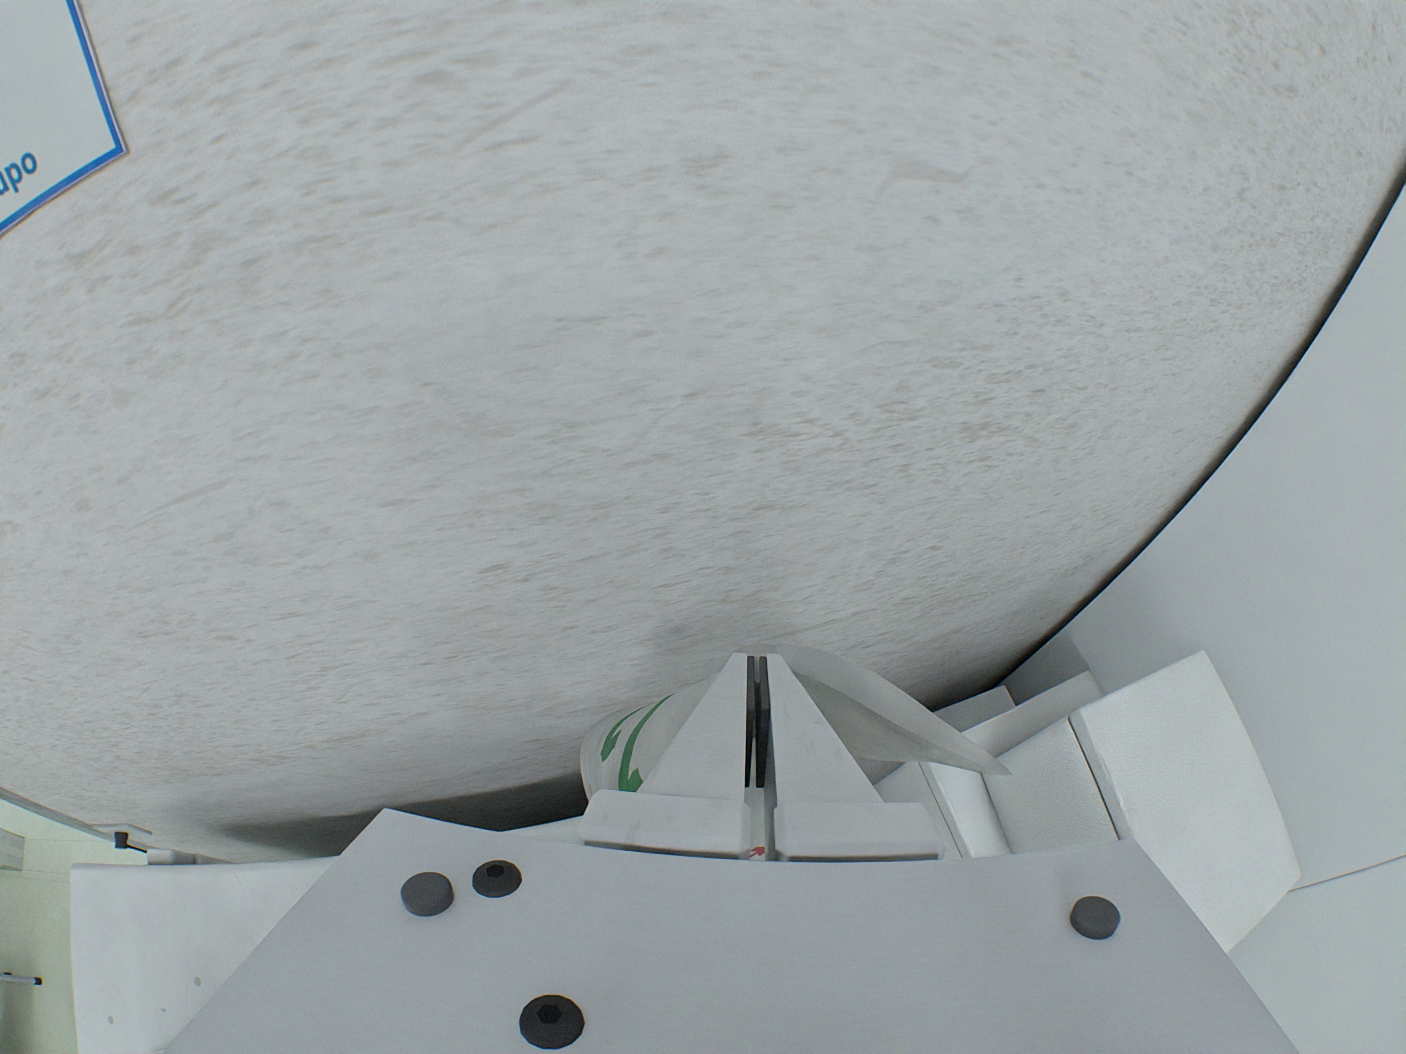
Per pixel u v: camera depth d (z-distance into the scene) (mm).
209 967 380
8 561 193
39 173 84
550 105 160
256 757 499
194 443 210
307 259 172
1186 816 377
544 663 489
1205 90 177
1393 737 320
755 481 366
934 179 218
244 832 729
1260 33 137
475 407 257
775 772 95
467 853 61
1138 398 417
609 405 282
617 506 348
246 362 193
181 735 419
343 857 56
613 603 439
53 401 152
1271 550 507
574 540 362
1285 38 135
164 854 463
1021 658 1125
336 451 248
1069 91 184
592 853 63
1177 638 683
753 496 379
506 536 339
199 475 224
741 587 476
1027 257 267
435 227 183
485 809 872
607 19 139
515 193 183
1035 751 513
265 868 468
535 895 55
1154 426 468
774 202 214
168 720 391
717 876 60
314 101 127
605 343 251
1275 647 510
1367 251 306
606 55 150
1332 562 416
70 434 169
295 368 205
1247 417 531
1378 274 275
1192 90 178
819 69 169
